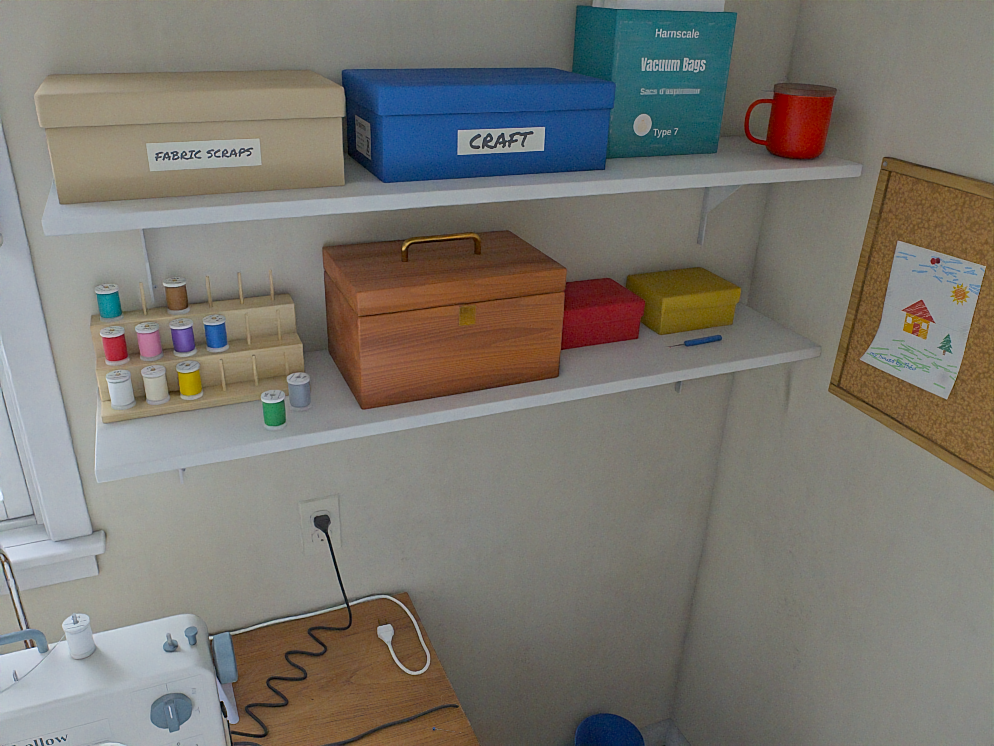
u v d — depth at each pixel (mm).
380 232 1219
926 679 1293
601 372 1221
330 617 1450
